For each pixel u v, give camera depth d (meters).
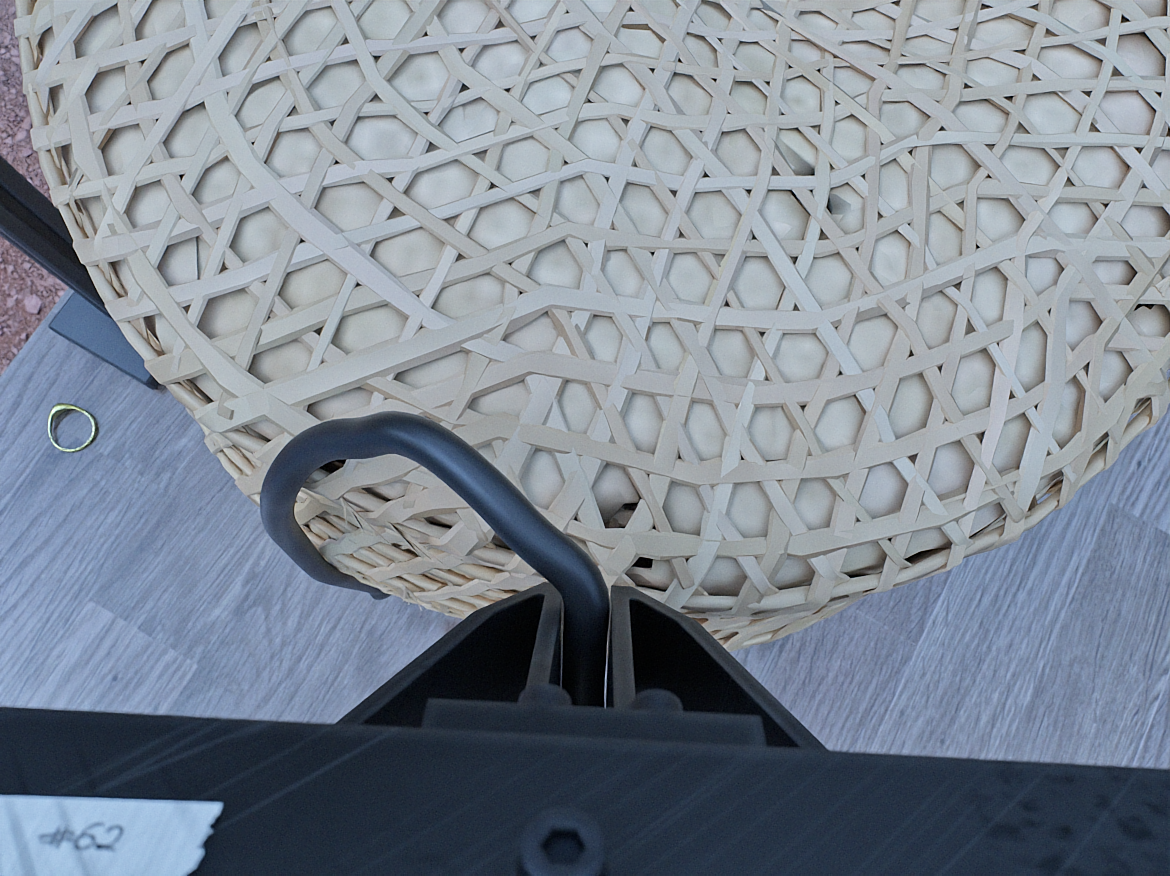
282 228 0.144
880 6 0.175
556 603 0.113
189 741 0.052
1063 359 0.152
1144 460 0.482
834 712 0.441
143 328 0.149
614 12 0.155
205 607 0.426
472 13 0.154
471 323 0.141
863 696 0.444
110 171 0.151
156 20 0.153
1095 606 0.463
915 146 0.154
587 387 0.144
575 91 0.150
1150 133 0.160
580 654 0.113
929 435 0.147
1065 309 0.153
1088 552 0.469
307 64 0.147
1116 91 0.162
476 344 0.141
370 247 0.142
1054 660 0.456
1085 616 0.462
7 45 1.349
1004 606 0.459
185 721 0.054
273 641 0.425
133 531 0.430
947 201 0.152
